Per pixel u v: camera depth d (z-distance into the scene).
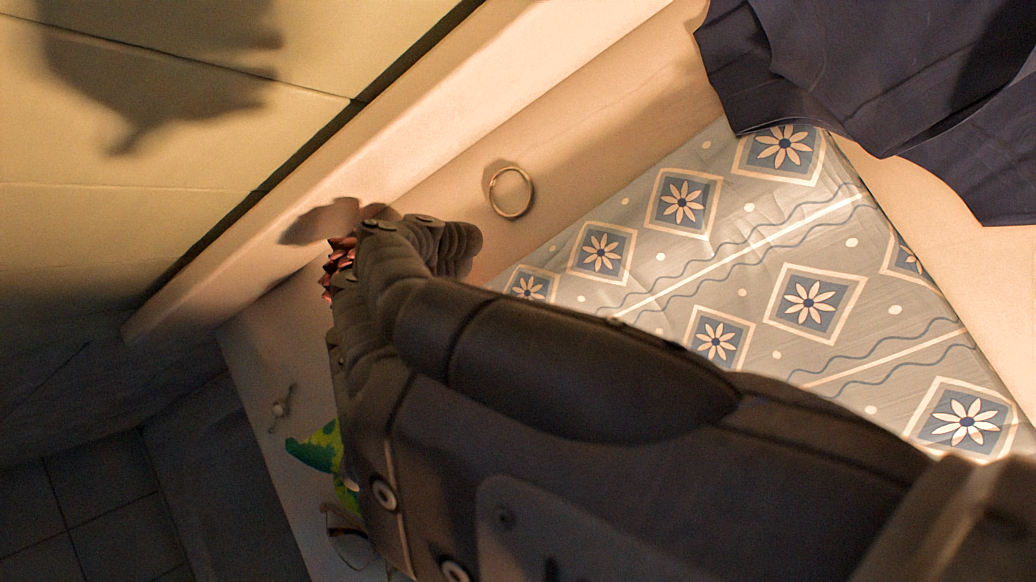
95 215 0.272
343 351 0.104
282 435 0.454
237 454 1.074
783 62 0.230
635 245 0.258
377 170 0.296
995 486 0.051
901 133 0.217
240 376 0.472
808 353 0.243
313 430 0.434
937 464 0.058
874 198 0.229
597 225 0.271
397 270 0.093
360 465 0.094
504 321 0.077
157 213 0.296
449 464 0.078
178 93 0.213
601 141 0.285
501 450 0.075
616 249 0.262
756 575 0.057
